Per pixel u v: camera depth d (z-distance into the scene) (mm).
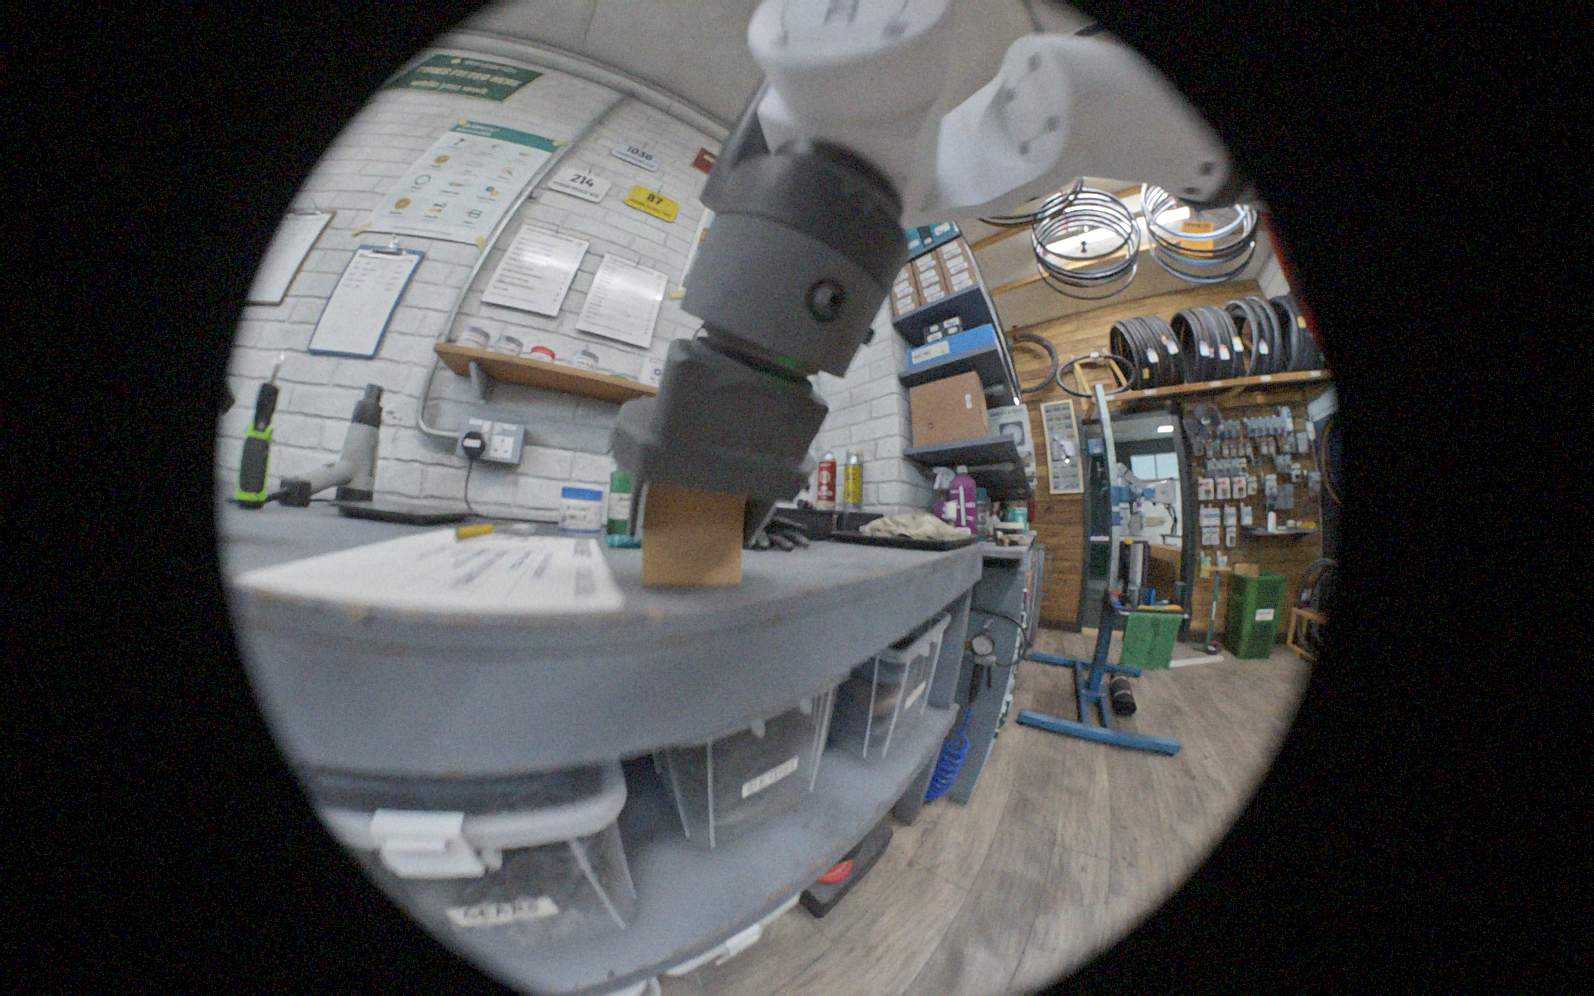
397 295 238
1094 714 669
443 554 127
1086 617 1770
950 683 542
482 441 393
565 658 93
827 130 53
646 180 634
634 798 275
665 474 125
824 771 382
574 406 571
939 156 79
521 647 81
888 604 261
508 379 452
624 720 104
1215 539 672
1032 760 589
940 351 743
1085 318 1565
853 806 296
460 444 375
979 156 69
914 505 884
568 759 82
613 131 512
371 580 54
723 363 105
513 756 66
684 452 122
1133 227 468
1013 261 1412
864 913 233
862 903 261
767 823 267
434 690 52
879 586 248
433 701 50
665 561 172
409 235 214
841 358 103
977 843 353
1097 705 713
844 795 321
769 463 144
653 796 289
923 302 789
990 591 655
